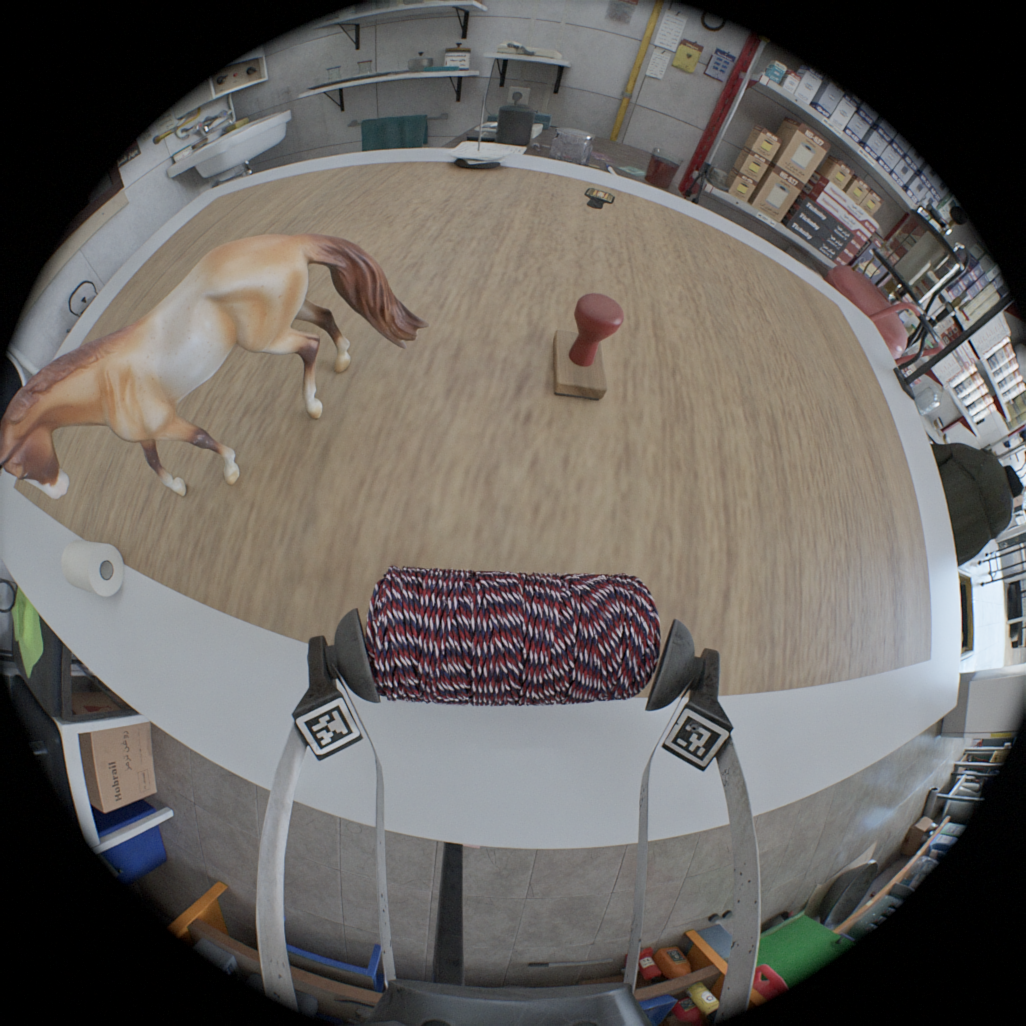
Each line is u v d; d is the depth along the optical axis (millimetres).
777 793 162
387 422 205
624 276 287
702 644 190
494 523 195
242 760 131
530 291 258
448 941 230
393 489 193
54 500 134
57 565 122
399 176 328
